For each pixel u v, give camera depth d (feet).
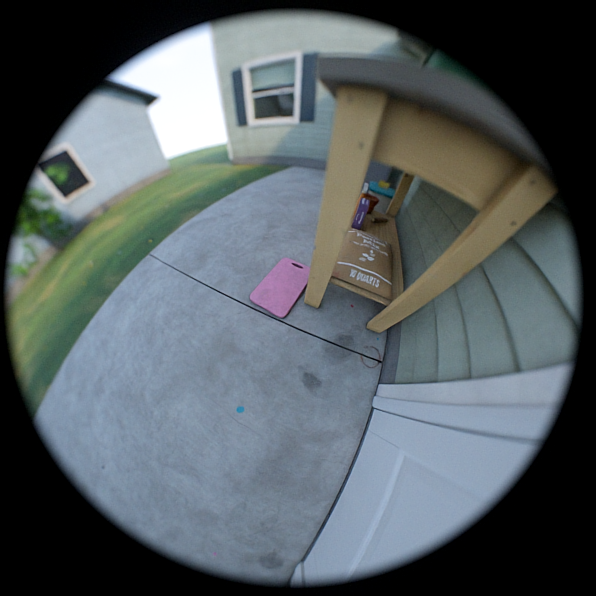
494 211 0.430
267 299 2.601
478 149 0.311
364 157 0.670
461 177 0.487
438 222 1.643
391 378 1.725
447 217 1.438
